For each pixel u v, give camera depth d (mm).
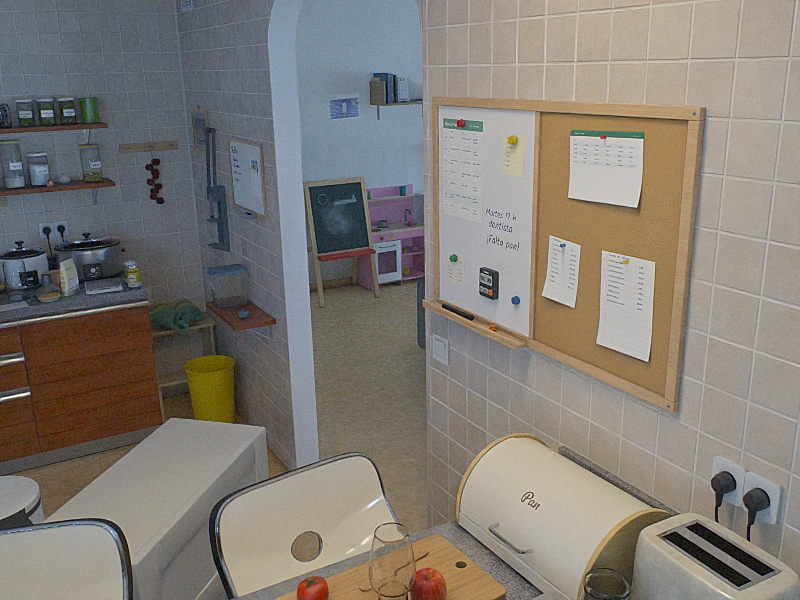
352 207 6503
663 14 1438
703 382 1500
